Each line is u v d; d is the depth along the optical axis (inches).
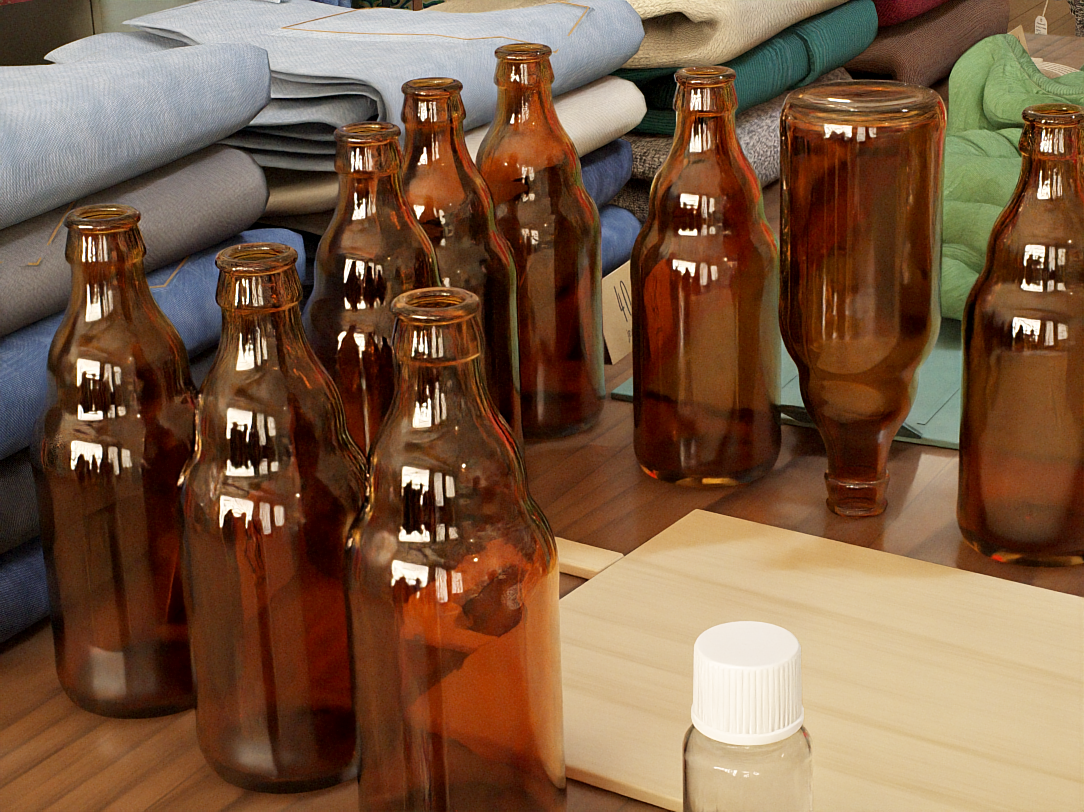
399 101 40.89
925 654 31.62
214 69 35.74
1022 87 52.18
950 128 53.74
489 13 46.35
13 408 31.75
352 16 46.98
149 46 46.39
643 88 56.09
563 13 46.60
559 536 36.60
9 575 33.00
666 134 53.09
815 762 28.85
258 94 36.97
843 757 28.95
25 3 152.15
